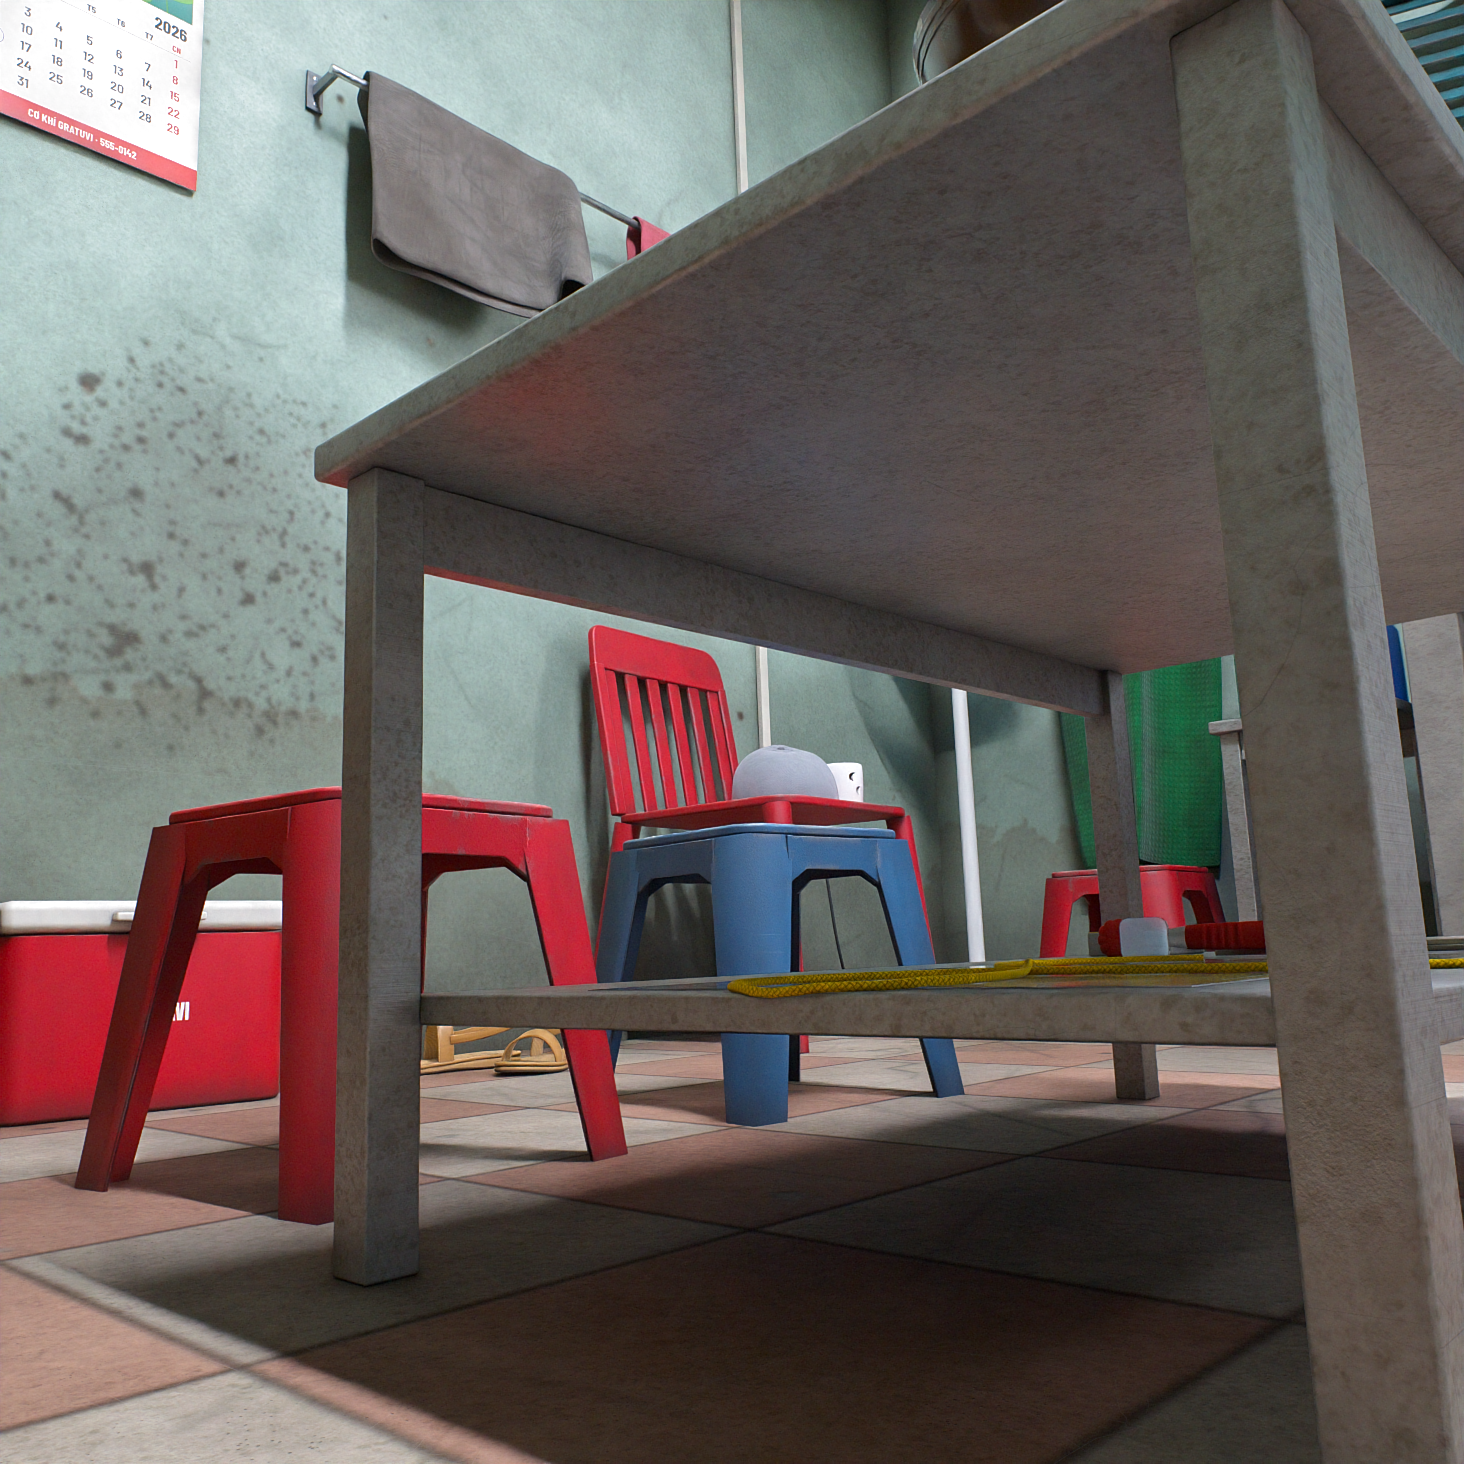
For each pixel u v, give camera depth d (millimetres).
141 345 1872
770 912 1219
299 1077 819
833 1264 636
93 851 1720
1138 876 1280
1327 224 370
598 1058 1010
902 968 915
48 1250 733
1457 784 1918
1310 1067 328
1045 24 401
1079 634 1145
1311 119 374
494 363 600
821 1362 486
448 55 2384
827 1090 1405
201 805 1836
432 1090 1559
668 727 2544
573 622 2403
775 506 785
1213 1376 456
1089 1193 789
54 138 1824
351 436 691
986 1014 432
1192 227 374
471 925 2139
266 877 1891
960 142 434
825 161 462
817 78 3276
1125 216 482
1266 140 361
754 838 1231
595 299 550
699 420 654
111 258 1858
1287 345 351
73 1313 595
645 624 2540
